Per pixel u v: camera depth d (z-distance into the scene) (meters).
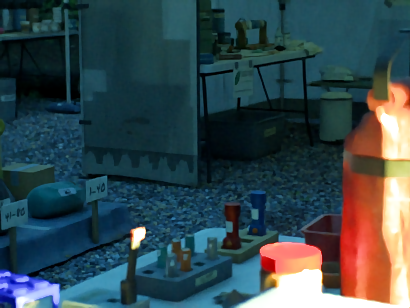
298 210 5.870
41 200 5.014
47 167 5.416
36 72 11.472
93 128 6.754
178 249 1.887
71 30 10.521
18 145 8.200
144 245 5.114
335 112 8.069
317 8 9.181
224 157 7.524
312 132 8.802
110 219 5.218
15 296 1.471
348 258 1.518
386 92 1.418
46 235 4.781
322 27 9.184
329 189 6.455
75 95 11.224
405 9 8.827
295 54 7.528
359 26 9.030
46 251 4.768
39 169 5.361
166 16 6.370
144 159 6.593
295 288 1.472
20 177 5.322
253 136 7.391
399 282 1.458
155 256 2.063
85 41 6.686
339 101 8.055
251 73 6.926
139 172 6.622
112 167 6.712
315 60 9.254
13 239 4.522
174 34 6.363
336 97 8.052
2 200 4.694
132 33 6.508
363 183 1.471
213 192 6.359
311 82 8.557
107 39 6.602
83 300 1.686
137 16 6.478
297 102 9.391
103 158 6.745
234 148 7.472
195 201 6.111
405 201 1.443
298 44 7.752
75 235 4.980
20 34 10.031
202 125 8.256
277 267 1.474
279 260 1.471
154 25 6.421
